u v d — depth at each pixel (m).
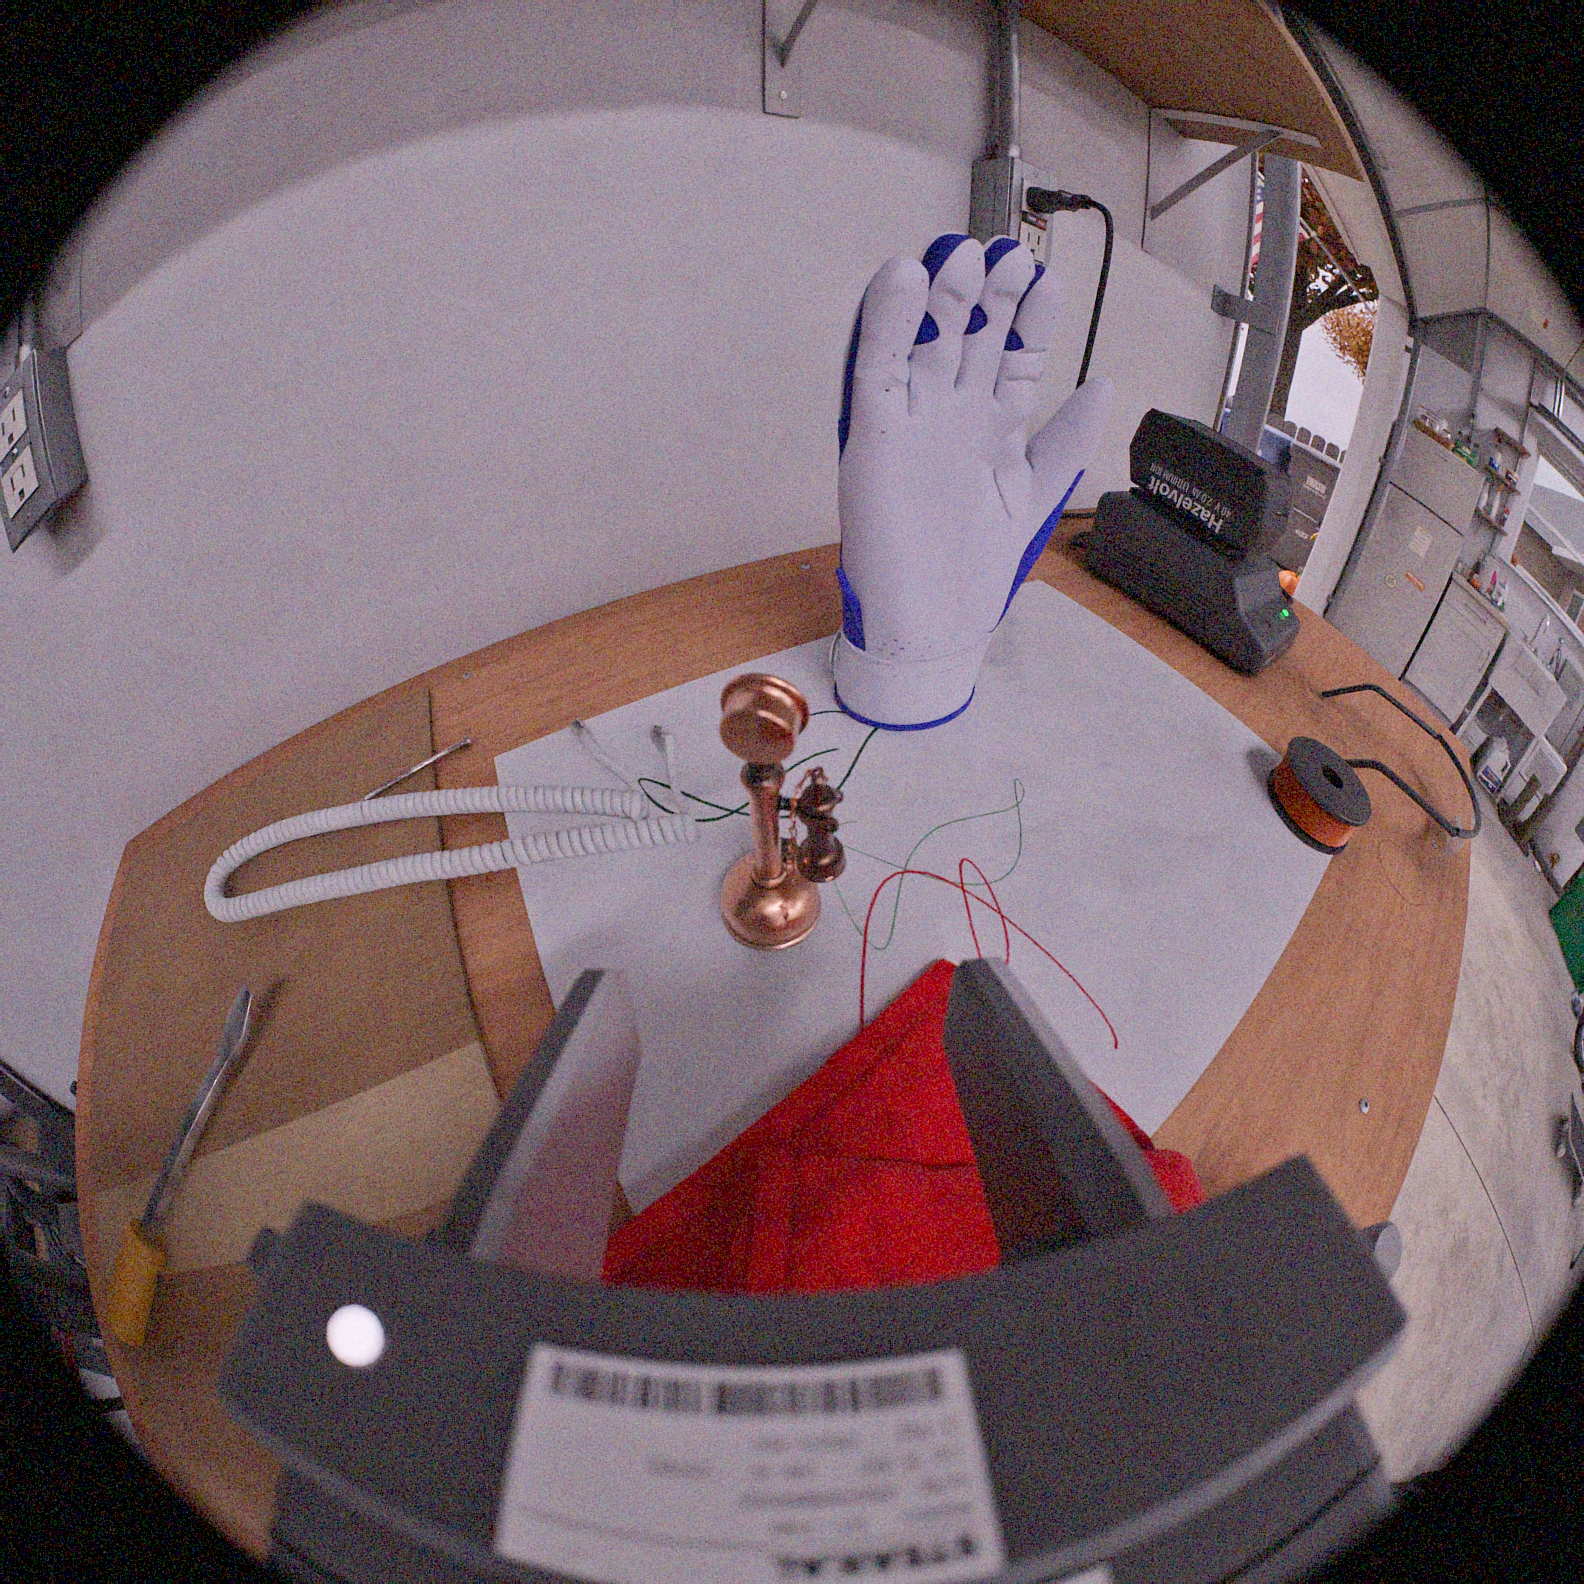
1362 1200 0.100
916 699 0.257
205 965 0.161
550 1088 0.060
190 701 0.216
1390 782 0.256
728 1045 0.169
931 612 0.226
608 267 0.218
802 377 0.327
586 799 0.226
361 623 0.276
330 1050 0.149
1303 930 0.187
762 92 0.157
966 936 0.196
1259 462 0.273
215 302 0.091
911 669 0.243
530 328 0.222
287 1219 0.102
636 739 0.268
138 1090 0.107
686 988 0.183
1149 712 0.290
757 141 0.186
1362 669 0.369
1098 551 0.400
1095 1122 0.051
